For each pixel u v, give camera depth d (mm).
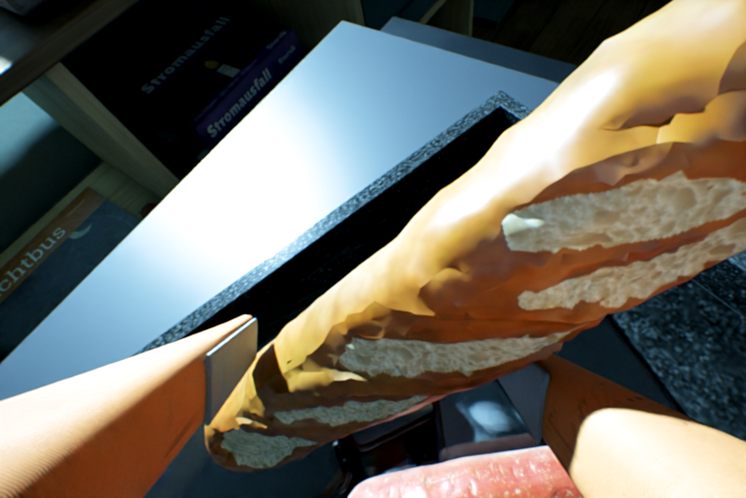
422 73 366
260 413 104
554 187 54
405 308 71
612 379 193
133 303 296
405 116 343
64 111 499
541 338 74
